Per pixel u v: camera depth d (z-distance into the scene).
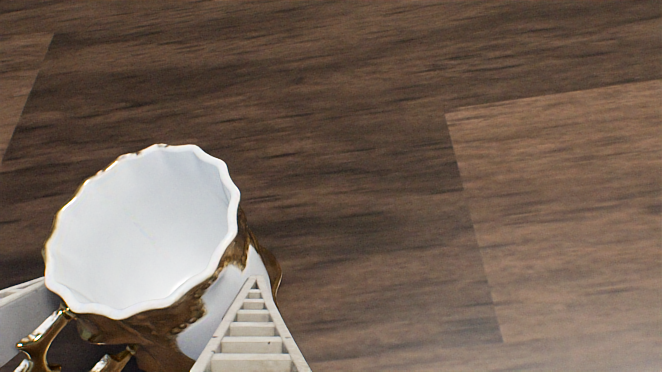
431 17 0.314
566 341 0.193
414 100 0.276
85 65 0.334
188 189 0.187
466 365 0.193
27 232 0.260
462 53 0.292
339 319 0.211
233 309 0.134
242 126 0.282
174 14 0.354
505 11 0.308
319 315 0.213
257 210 0.248
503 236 0.222
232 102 0.295
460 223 0.229
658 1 0.295
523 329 0.198
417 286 0.214
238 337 0.115
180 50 0.329
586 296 0.202
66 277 0.156
